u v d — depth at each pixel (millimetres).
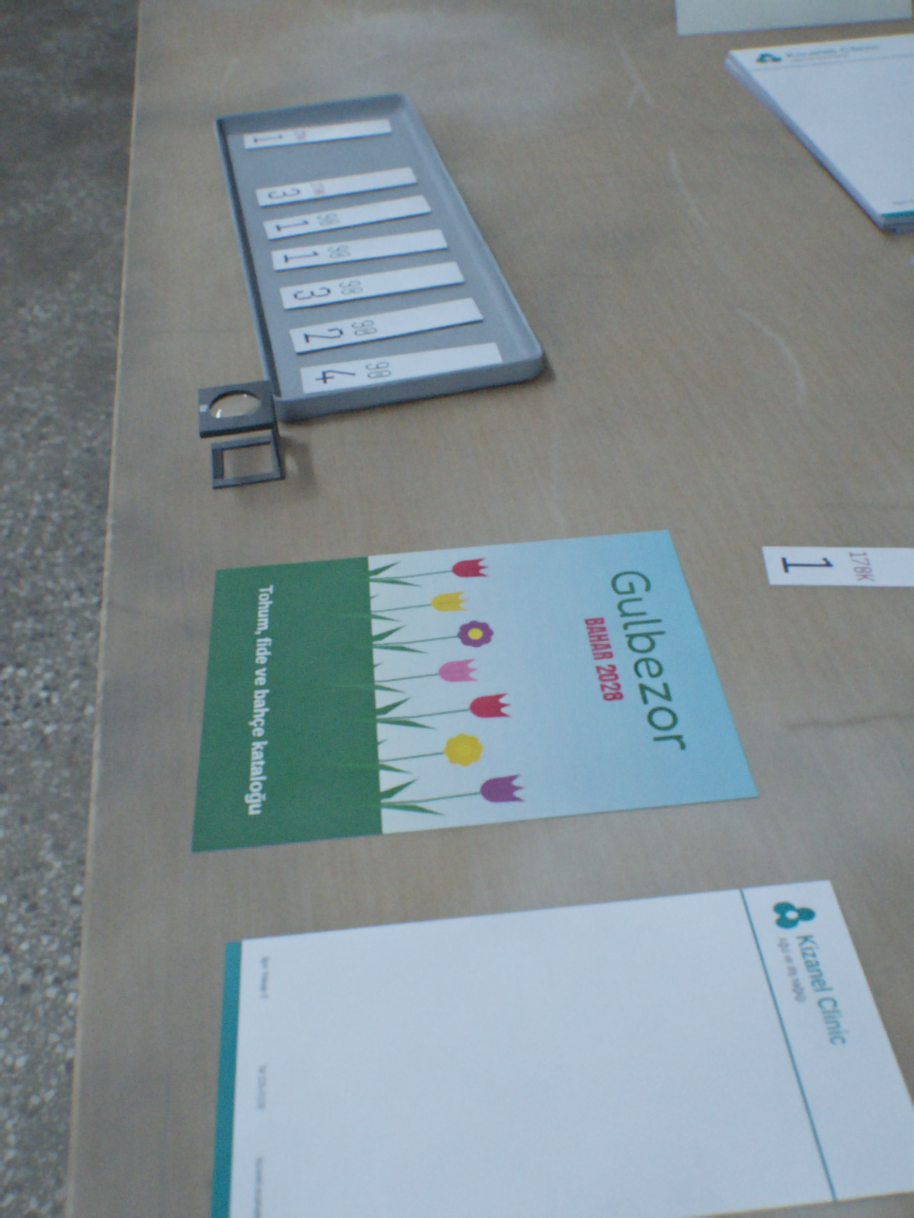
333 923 375
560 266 678
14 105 3102
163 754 427
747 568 488
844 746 419
